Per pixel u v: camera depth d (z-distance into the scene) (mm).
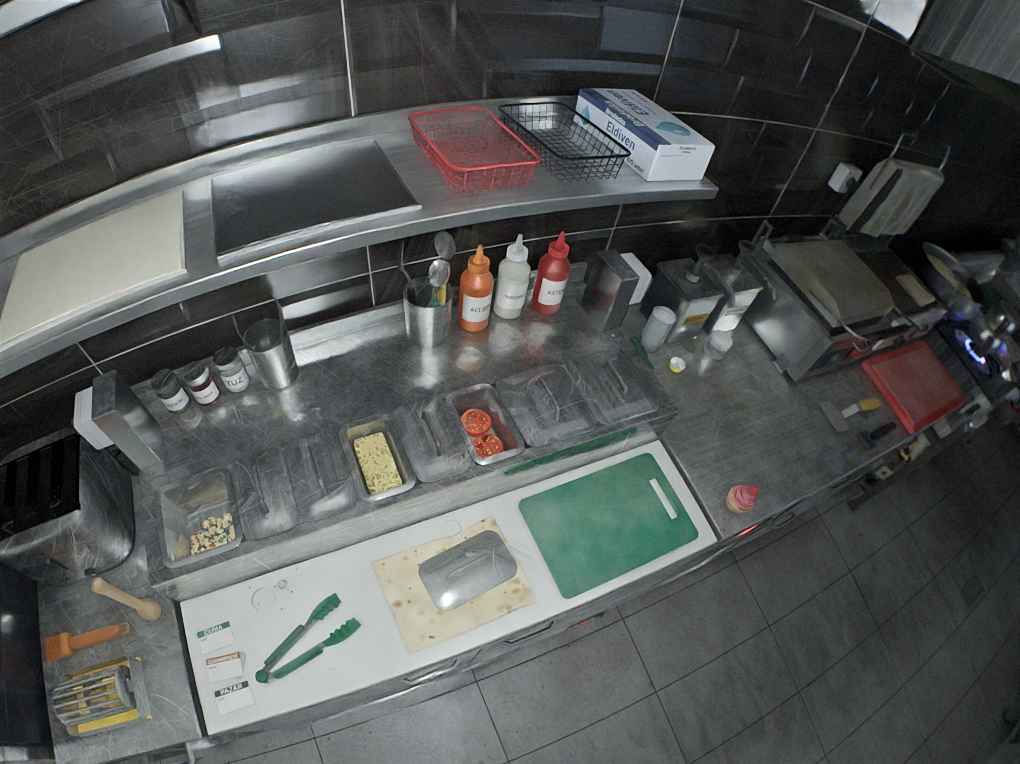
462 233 911
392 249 892
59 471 790
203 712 797
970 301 1110
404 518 921
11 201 504
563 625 1286
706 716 1559
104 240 540
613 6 538
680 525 943
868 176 927
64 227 570
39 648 841
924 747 1417
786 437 1056
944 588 1726
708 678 1618
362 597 894
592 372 971
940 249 1245
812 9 536
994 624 1623
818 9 534
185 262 511
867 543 1838
